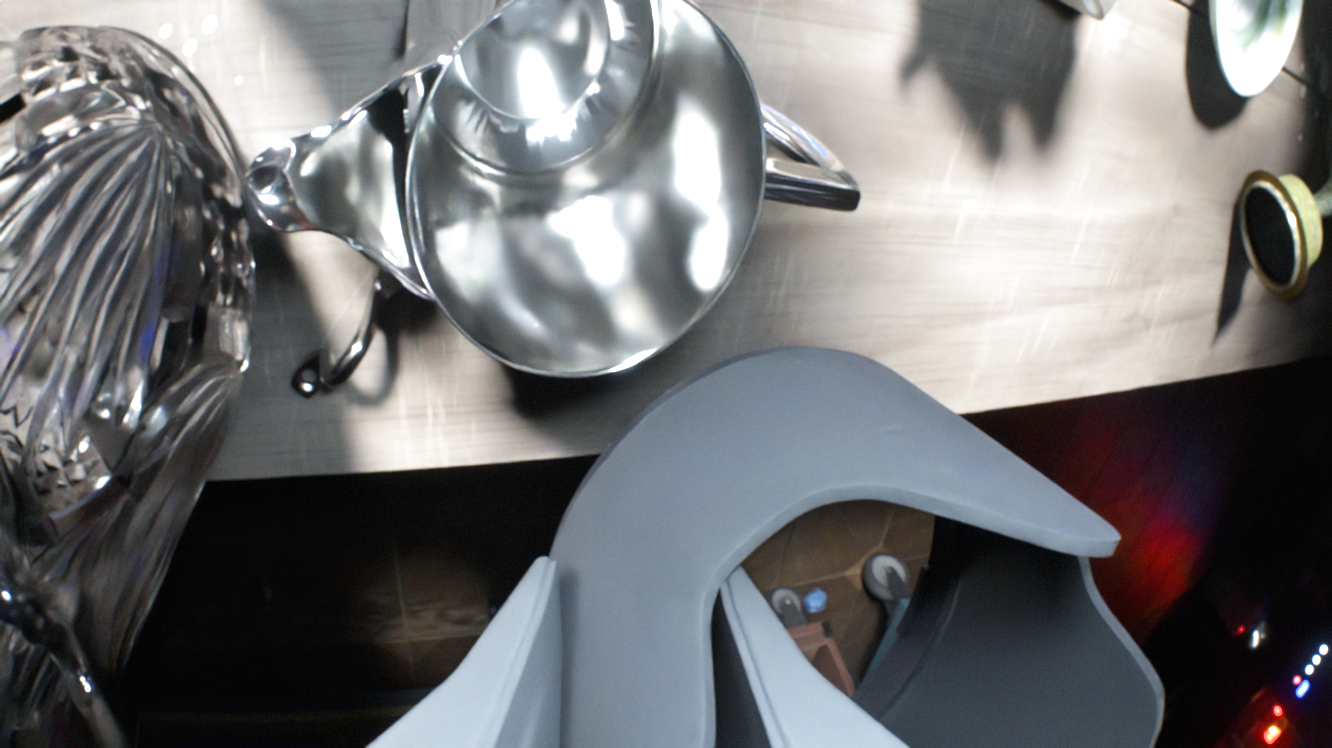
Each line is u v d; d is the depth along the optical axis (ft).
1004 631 0.442
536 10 0.616
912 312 0.953
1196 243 1.088
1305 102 1.003
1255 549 10.803
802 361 0.387
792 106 0.750
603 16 0.639
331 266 0.694
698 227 0.500
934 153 0.830
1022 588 0.421
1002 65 0.790
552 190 0.660
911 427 0.312
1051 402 5.502
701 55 0.506
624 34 0.646
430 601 4.612
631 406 0.898
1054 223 0.949
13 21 0.447
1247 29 0.824
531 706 0.231
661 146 0.598
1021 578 0.420
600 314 0.502
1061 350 1.102
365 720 3.962
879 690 0.523
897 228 0.873
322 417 0.779
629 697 0.261
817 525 5.327
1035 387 1.129
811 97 0.750
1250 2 0.801
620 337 0.479
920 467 0.277
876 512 5.474
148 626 3.959
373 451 0.823
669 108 0.603
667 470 0.342
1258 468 8.513
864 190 0.830
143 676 3.691
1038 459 5.874
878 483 0.272
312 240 0.673
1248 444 7.827
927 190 0.856
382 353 0.762
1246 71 0.837
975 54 0.773
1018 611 0.428
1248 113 0.964
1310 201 0.897
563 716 0.307
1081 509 0.262
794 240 0.839
